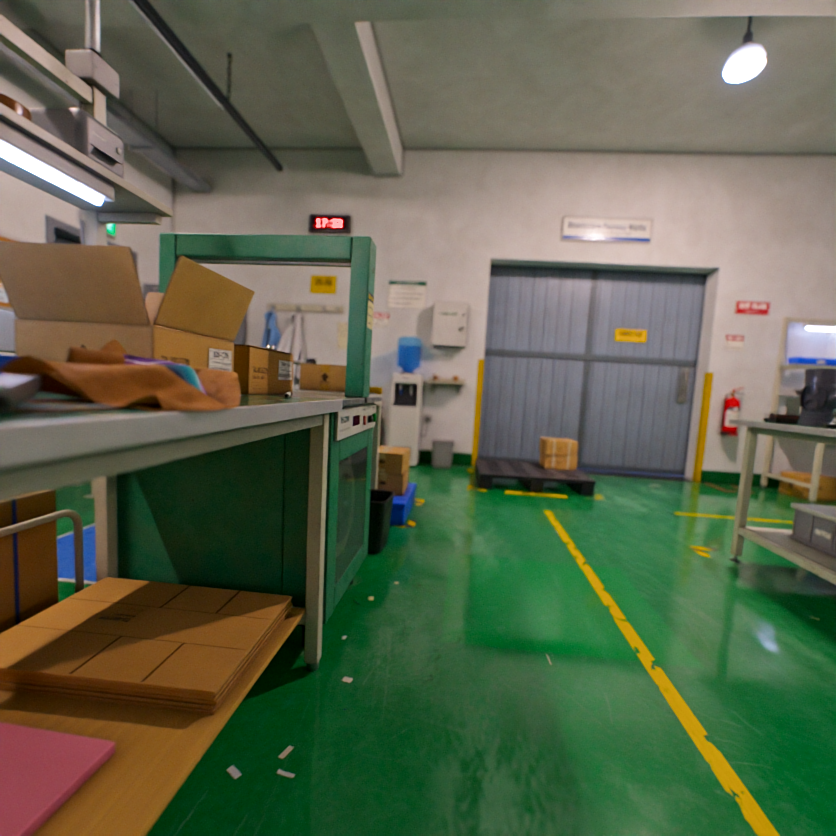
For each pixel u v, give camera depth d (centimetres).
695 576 211.5
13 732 73.2
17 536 114.7
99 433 40.3
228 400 67.8
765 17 283.5
